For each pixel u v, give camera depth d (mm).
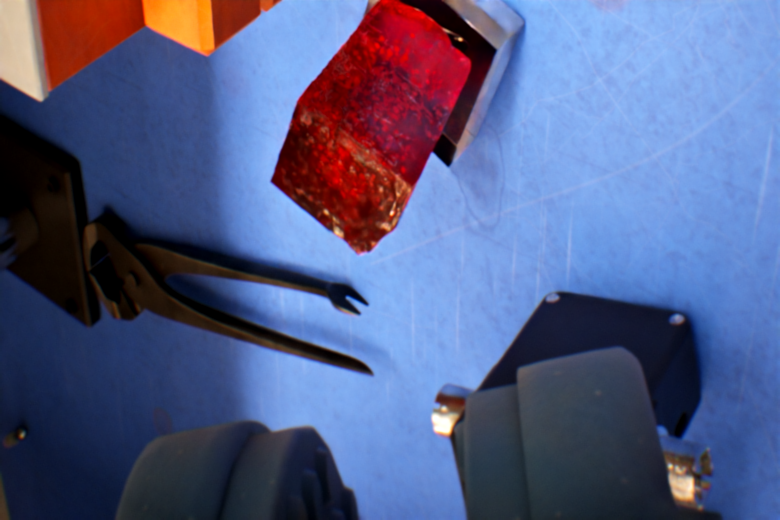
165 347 601
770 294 363
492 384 381
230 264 525
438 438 488
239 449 66
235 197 520
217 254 537
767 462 385
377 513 534
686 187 370
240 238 528
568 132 392
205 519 59
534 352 389
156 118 537
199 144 523
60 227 608
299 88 469
